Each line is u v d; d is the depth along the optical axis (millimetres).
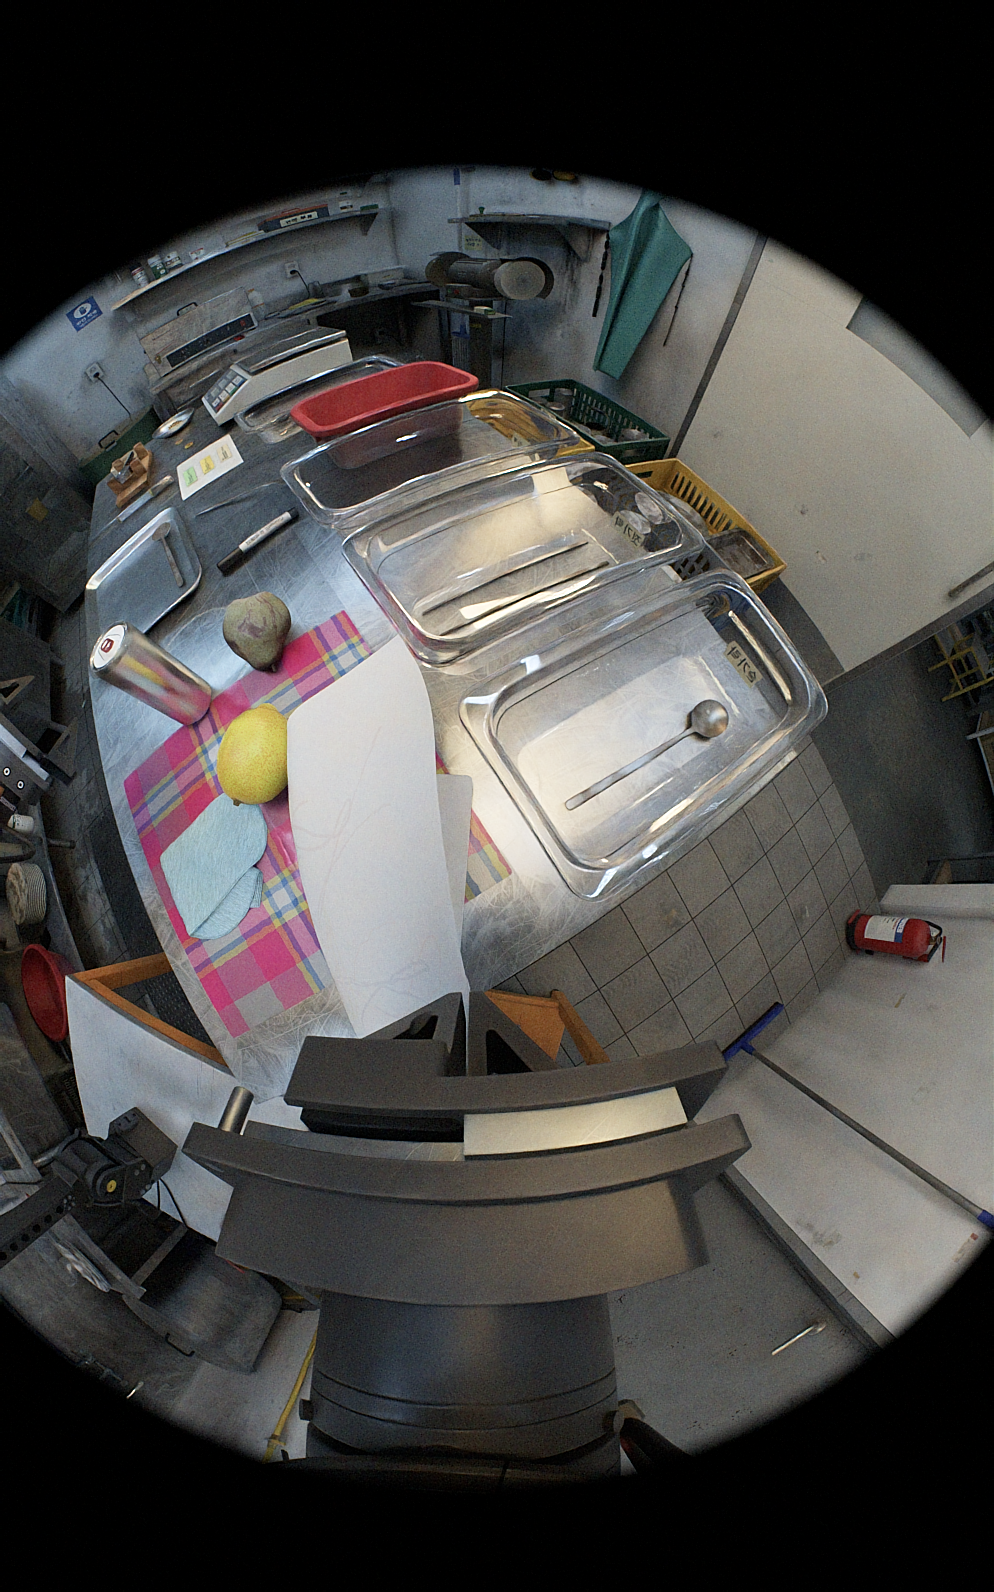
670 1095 56
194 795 363
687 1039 1125
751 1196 592
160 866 356
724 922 1162
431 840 160
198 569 378
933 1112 322
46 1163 382
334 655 374
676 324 394
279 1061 336
